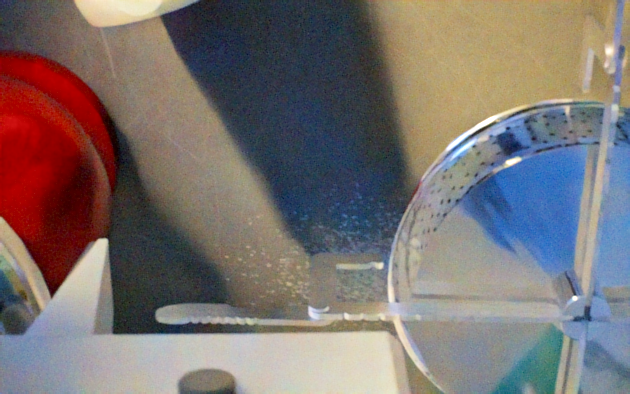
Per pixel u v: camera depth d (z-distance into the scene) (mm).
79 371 109
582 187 254
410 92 325
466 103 326
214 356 113
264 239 348
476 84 323
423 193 272
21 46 322
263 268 352
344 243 347
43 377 108
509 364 275
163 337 118
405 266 281
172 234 348
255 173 338
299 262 351
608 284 264
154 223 346
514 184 254
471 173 264
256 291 356
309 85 325
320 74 323
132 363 111
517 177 253
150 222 346
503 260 262
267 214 344
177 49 321
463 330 271
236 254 350
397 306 264
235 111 329
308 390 104
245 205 343
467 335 272
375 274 352
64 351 114
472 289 266
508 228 259
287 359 111
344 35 318
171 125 332
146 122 331
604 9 312
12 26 319
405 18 315
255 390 104
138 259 352
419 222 275
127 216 345
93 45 321
